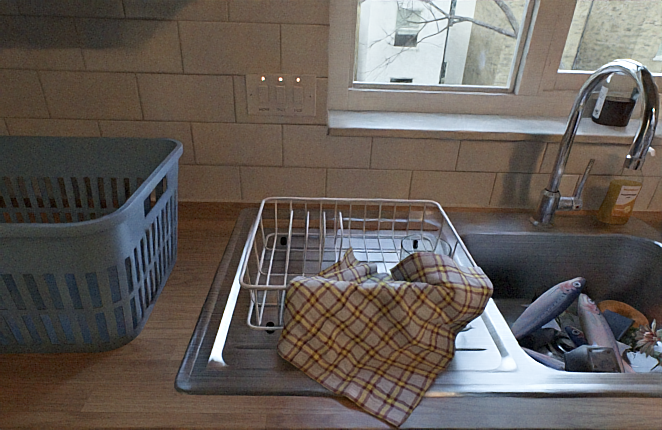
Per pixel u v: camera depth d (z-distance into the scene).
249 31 0.807
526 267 0.915
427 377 0.516
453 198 0.989
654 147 0.936
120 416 0.463
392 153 0.932
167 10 0.786
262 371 0.525
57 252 0.447
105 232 0.453
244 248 0.789
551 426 0.469
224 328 0.597
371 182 0.965
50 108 0.870
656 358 0.800
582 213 0.984
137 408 0.473
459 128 0.904
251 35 0.810
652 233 0.898
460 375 0.529
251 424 0.460
